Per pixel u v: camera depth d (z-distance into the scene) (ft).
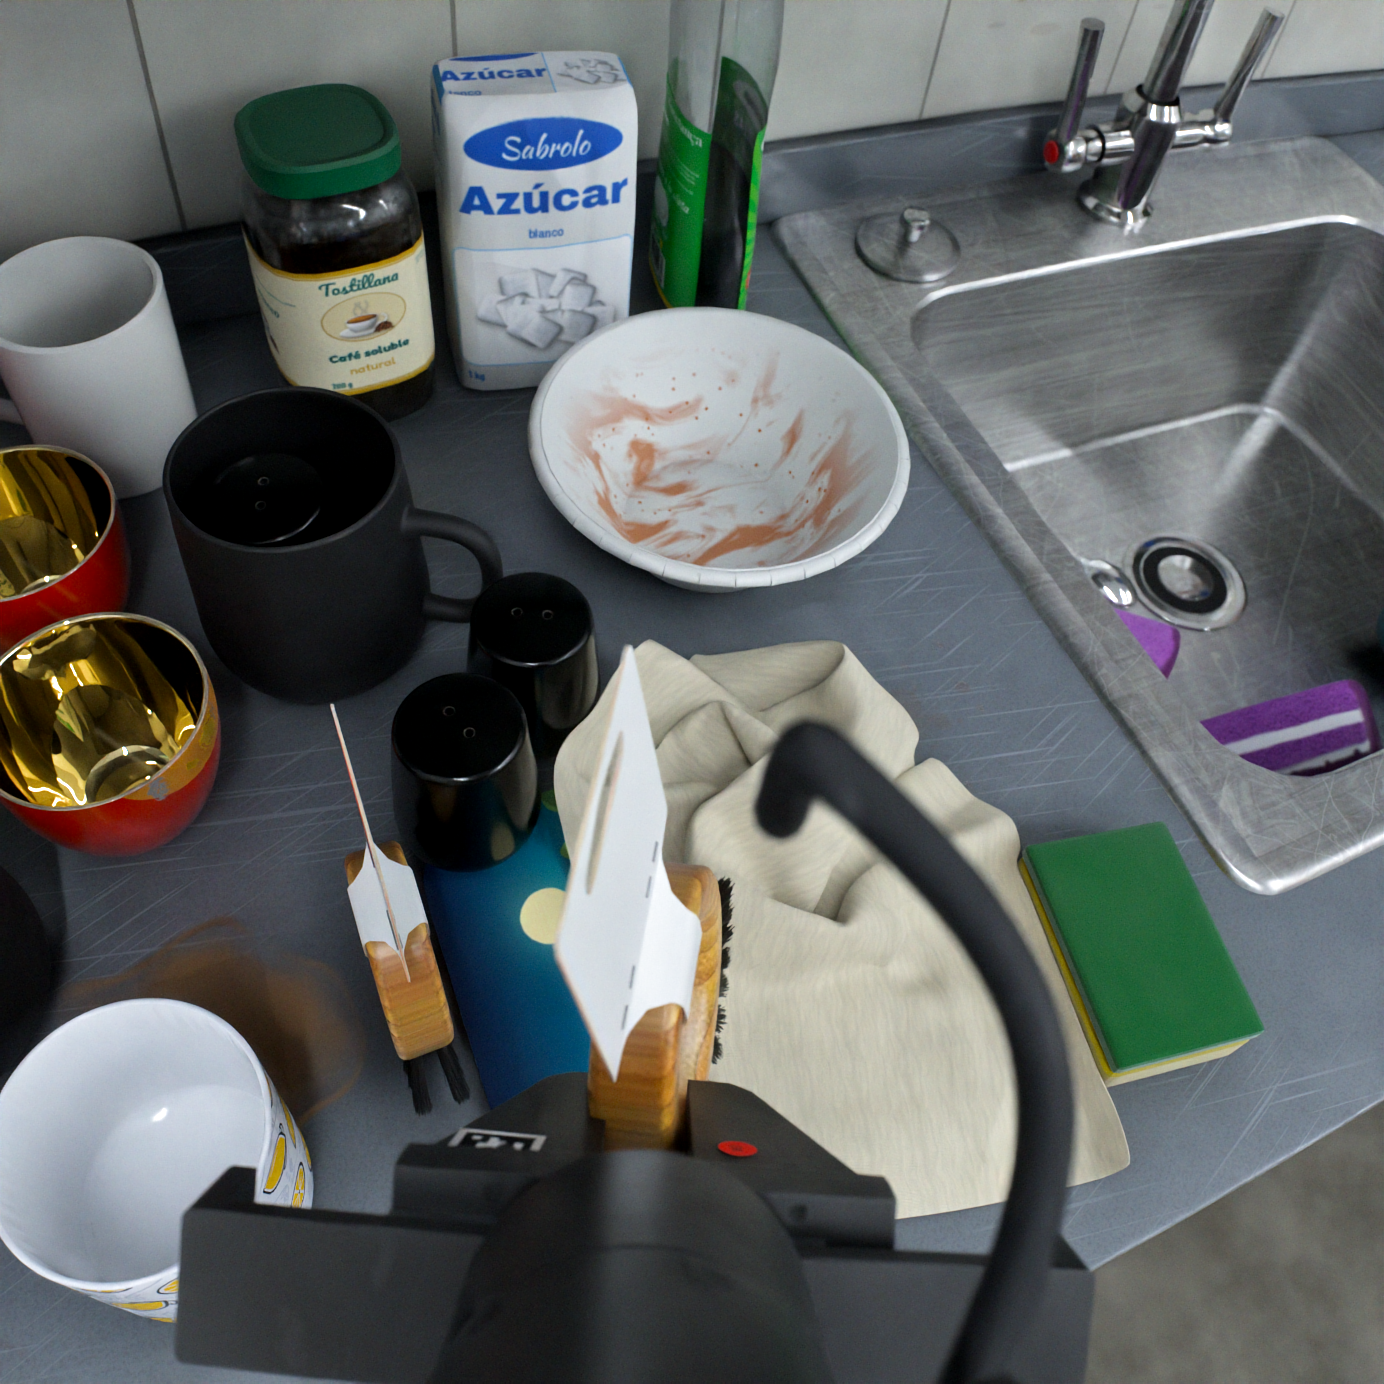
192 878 1.513
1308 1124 1.463
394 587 1.563
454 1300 0.615
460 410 2.065
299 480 1.516
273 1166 1.098
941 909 0.364
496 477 1.980
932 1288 0.624
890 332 2.303
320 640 1.536
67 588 1.505
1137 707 1.813
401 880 1.222
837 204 2.525
